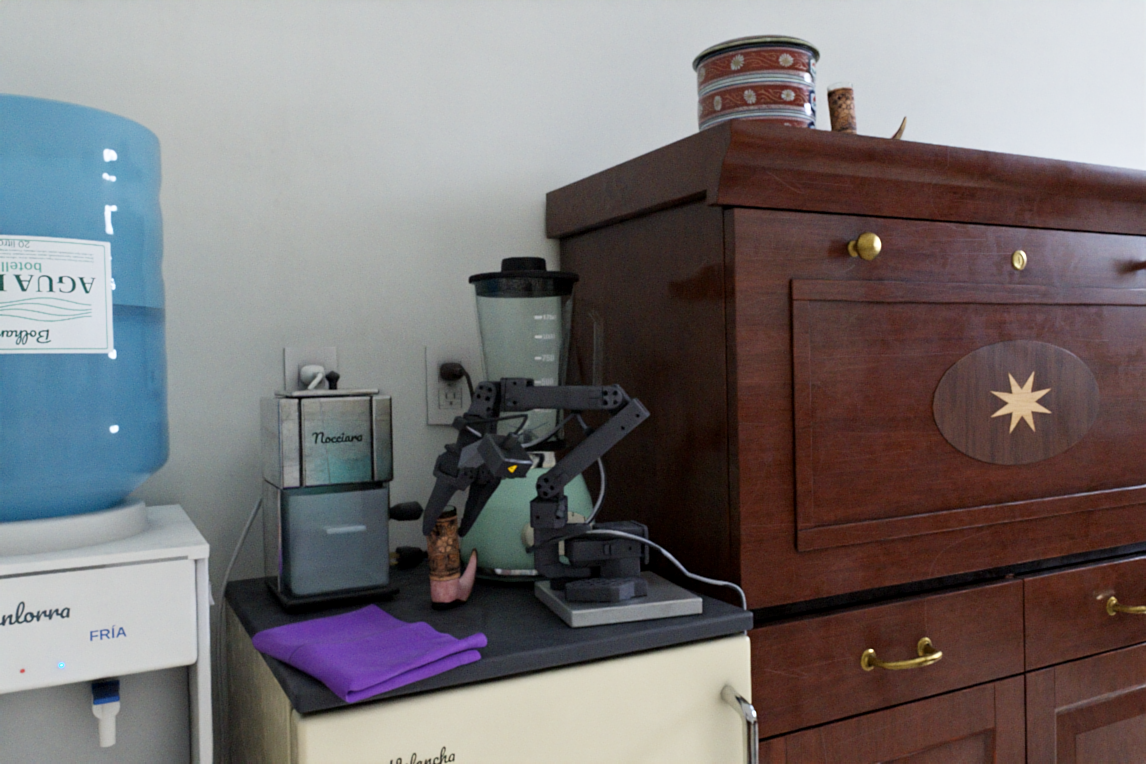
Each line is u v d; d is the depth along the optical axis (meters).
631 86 1.528
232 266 1.246
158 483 1.205
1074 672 1.339
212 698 1.236
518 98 1.436
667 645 0.963
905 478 1.185
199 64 1.227
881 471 1.166
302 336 1.288
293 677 0.812
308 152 1.291
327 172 1.303
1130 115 2.134
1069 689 1.334
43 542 0.872
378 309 1.337
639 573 1.017
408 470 1.357
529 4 1.444
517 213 1.436
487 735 0.855
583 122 1.488
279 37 1.273
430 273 1.372
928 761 1.214
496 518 1.136
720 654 0.975
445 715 0.837
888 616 1.172
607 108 1.508
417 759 0.825
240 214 1.251
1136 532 1.404
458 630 0.946
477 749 0.851
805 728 1.119
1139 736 1.411
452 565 1.029
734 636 0.991
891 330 1.174
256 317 1.260
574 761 0.896
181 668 0.977
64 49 1.156
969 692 1.240
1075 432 1.337
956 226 1.227
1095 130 2.077
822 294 1.115
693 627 0.957
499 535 1.131
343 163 1.314
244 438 1.254
